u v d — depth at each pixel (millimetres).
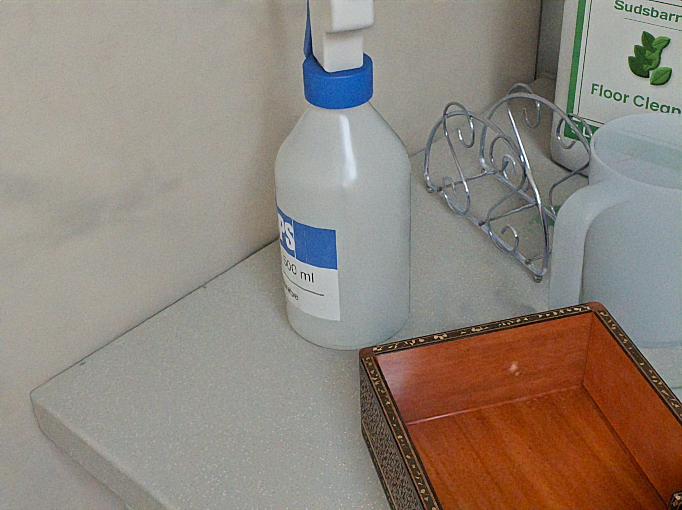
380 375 511
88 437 568
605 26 710
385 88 791
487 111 898
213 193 682
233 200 701
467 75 879
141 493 542
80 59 555
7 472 632
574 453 538
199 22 613
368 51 756
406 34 785
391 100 804
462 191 781
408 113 830
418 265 698
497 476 526
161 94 611
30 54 529
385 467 508
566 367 570
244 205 712
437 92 852
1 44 514
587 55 731
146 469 544
